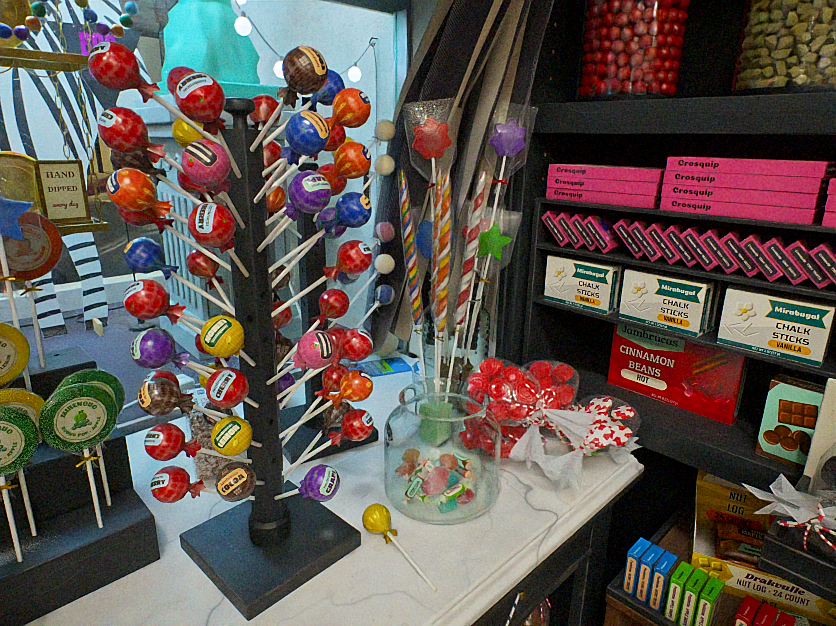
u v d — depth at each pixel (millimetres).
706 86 895
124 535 523
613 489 707
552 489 679
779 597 732
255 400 509
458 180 843
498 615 631
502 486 683
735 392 731
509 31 686
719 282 703
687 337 697
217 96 354
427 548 578
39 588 480
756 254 629
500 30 699
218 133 394
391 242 797
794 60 575
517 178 825
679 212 676
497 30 699
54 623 482
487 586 541
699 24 885
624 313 762
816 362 609
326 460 732
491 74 725
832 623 710
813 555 462
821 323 599
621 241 780
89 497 555
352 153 449
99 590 517
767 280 633
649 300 732
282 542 557
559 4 780
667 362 792
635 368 831
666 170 681
